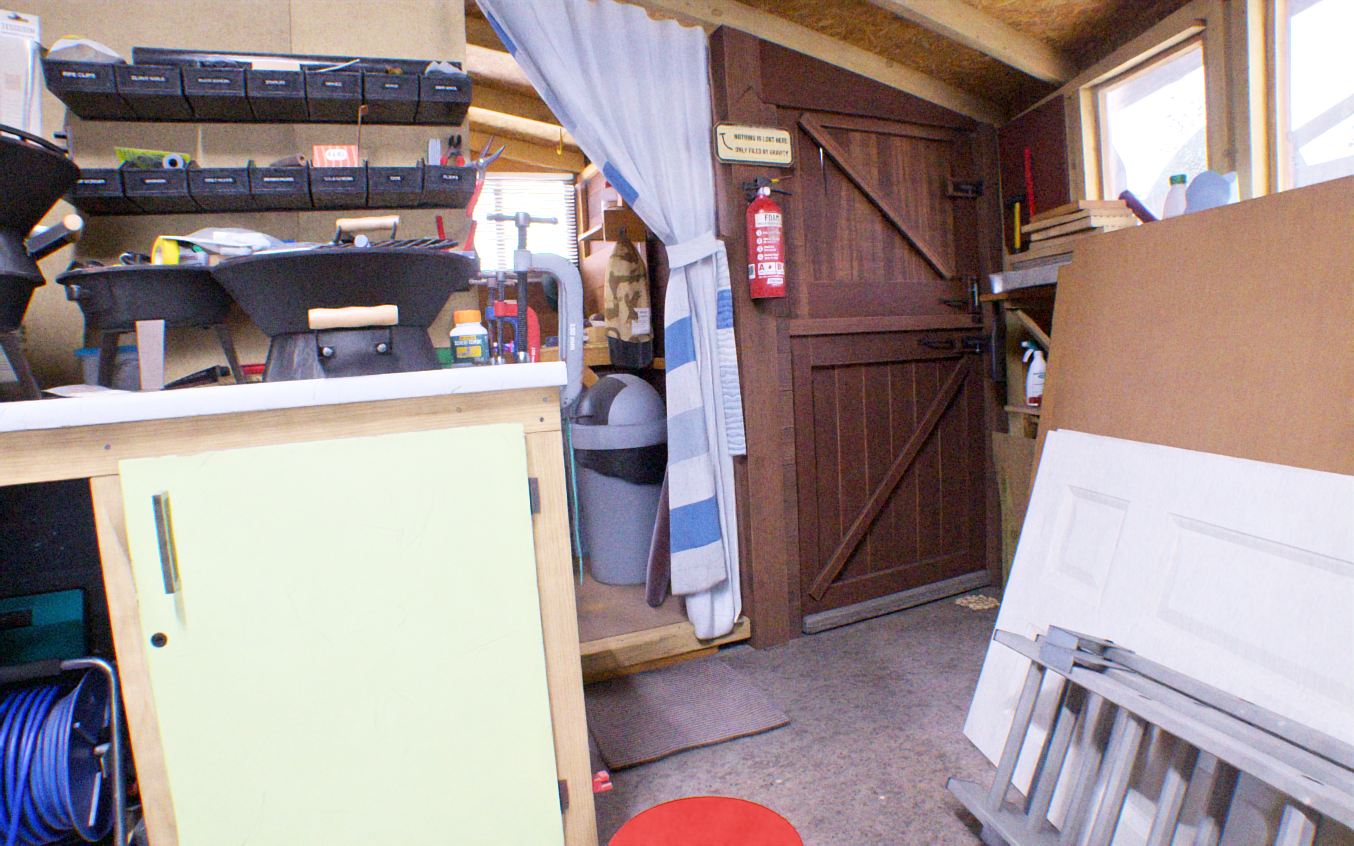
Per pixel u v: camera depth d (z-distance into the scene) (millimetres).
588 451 2770
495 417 1004
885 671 2138
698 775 1659
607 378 2858
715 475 2323
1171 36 1783
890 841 1367
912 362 2646
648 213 2150
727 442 2309
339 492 907
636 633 2317
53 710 984
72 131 1235
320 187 1288
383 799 946
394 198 1399
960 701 1909
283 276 854
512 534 1002
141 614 818
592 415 2759
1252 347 1212
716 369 2328
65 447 792
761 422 2329
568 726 1070
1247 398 1213
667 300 2267
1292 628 986
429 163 1393
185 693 841
